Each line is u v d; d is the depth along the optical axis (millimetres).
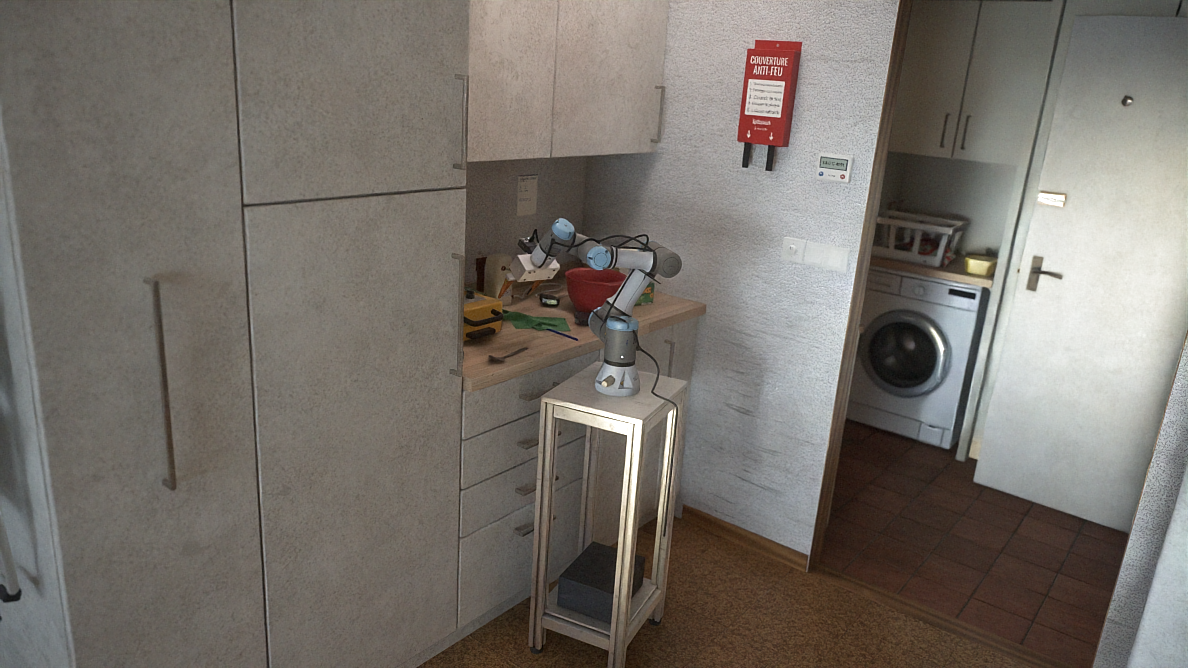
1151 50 3233
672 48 3077
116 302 1542
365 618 2225
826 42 2732
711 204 3104
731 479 3284
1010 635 2875
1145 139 3297
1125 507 3582
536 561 2526
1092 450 3622
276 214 1751
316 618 2093
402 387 2135
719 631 2788
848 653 2724
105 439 1585
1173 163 3255
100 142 1459
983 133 4068
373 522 2166
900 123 4294
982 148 4084
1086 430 3622
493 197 3052
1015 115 3970
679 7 3028
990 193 4474
